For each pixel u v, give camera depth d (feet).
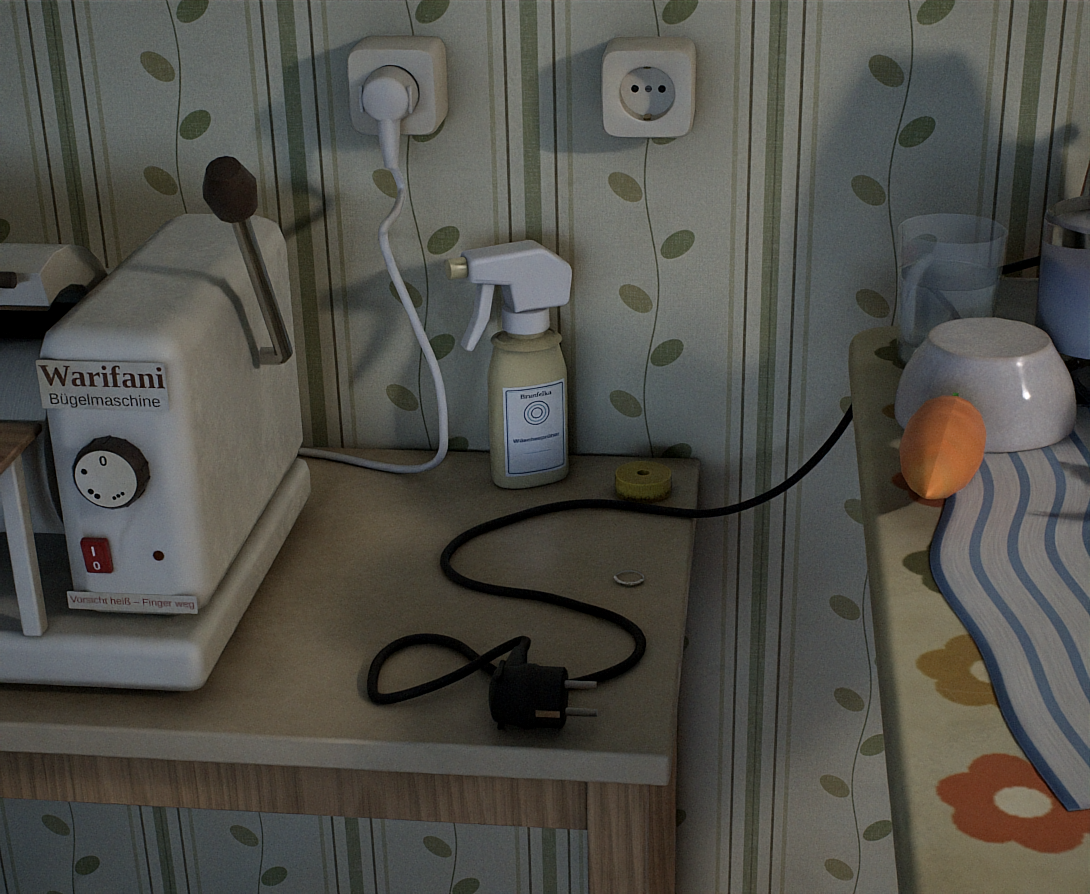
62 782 3.620
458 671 3.543
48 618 3.554
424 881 5.252
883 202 4.236
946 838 2.136
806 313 4.375
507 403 4.300
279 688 3.570
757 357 4.438
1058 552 2.801
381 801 3.546
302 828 5.223
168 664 3.467
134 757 3.472
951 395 3.147
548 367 4.296
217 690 3.568
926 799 2.210
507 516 4.220
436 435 4.633
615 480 4.356
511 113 4.251
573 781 3.472
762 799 4.991
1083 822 2.160
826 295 4.350
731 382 4.475
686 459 4.548
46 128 4.404
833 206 4.254
